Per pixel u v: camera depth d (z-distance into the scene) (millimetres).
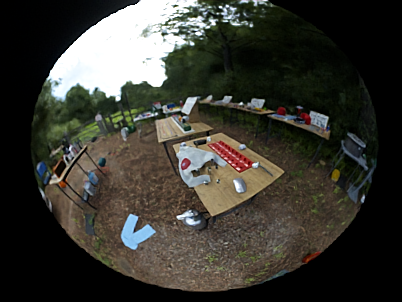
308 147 1713
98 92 21330
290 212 720
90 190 929
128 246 379
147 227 728
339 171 758
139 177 1512
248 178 561
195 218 609
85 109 9297
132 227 675
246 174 593
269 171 582
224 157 760
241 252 408
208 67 7990
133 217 819
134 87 14020
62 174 382
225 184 543
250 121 3561
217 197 469
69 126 5401
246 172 608
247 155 765
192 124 1539
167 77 15272
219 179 582
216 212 389
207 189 523
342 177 664
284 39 1402
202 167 690
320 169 1132
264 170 598
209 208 413
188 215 576
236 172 620
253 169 623
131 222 740
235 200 439
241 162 689
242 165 661
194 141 974
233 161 709
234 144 930
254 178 553
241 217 852
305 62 1552
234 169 646
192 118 1572
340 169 821
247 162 682
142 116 3034
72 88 4985
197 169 607
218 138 1062
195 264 326
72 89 5129
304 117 1335
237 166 658
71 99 5927
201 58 8623
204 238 655
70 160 674
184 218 582
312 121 1318
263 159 699
